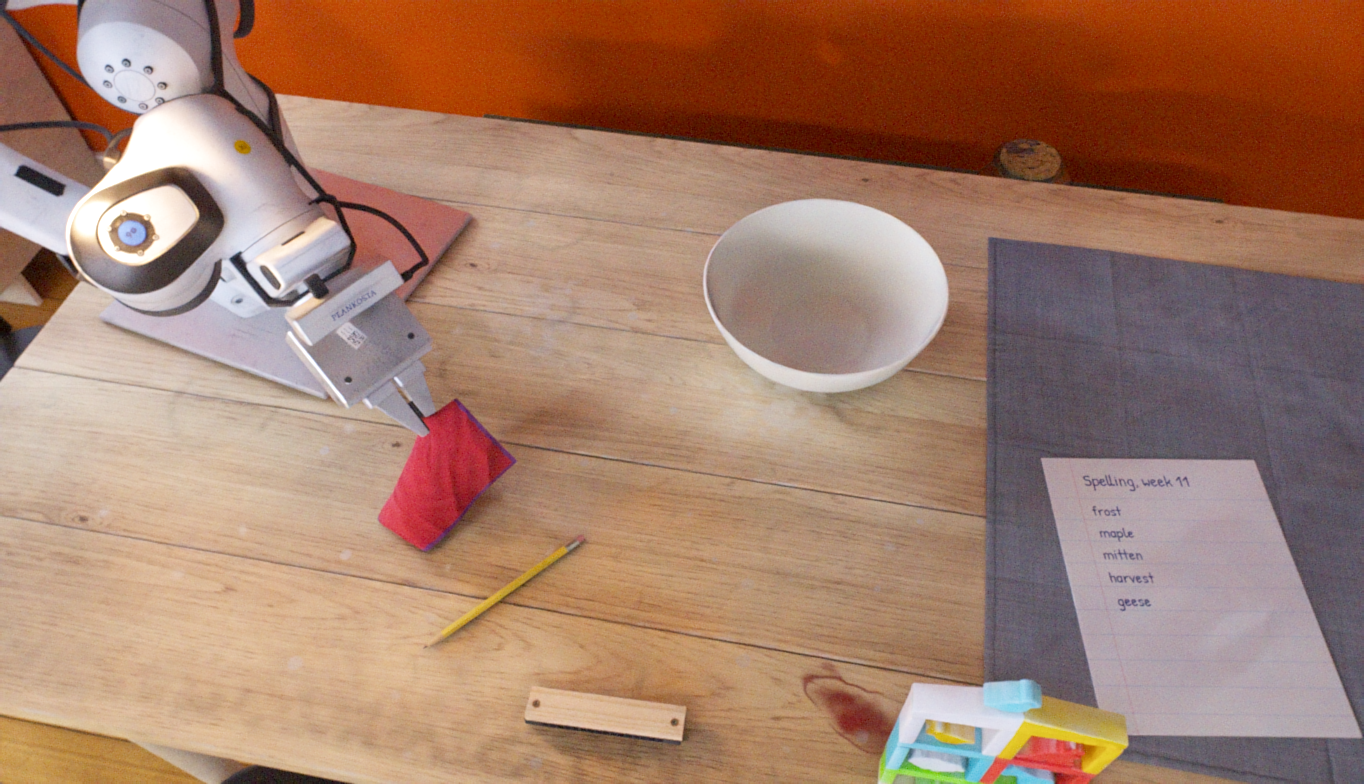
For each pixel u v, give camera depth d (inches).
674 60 70.32
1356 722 32.58
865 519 37.48
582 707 32.12
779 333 42.94
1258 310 43.97
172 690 33.42
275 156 32.08
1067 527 37.11
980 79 67.06
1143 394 41.07
